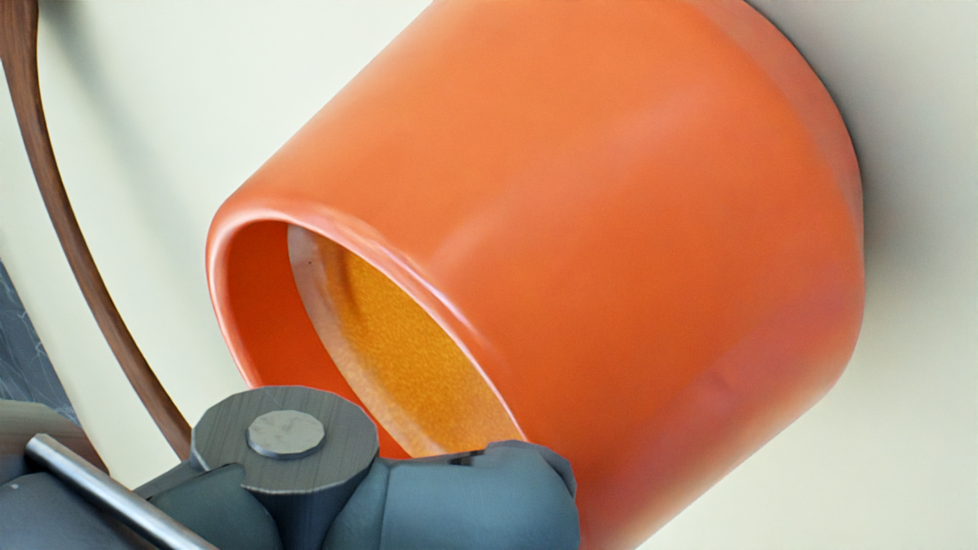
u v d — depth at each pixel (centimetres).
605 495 23.1
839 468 30.8
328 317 26.8
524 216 22.9
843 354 25.6
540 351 22.5
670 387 23.4
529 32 24.4
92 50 39.7
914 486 29.8
